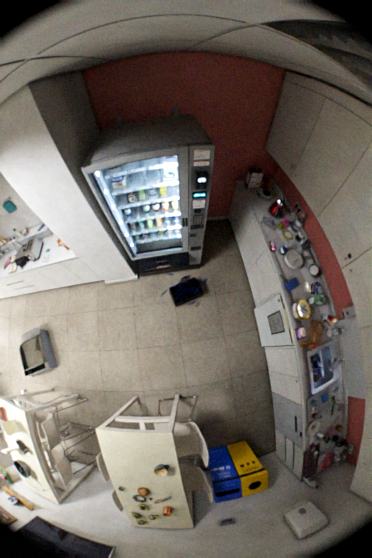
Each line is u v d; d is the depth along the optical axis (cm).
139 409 185.3
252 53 38.0
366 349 72.0
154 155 88.7
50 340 216.4
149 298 243.1
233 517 48.9
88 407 181.3
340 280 127.8
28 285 209.4
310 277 157.6
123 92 87.0
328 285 146.5
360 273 80.6
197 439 117.8
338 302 132.3
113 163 87.2
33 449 67.2
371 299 71.1
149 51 47.2
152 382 200.4
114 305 239.4
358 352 98.8
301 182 123.5
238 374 202.5
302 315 135.6
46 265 174.5
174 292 221.1
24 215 152.1
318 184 103.4
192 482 95.1
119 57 47.8
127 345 218.5
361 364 92.0
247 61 61.3
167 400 191.2
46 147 57.8
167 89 92.7
